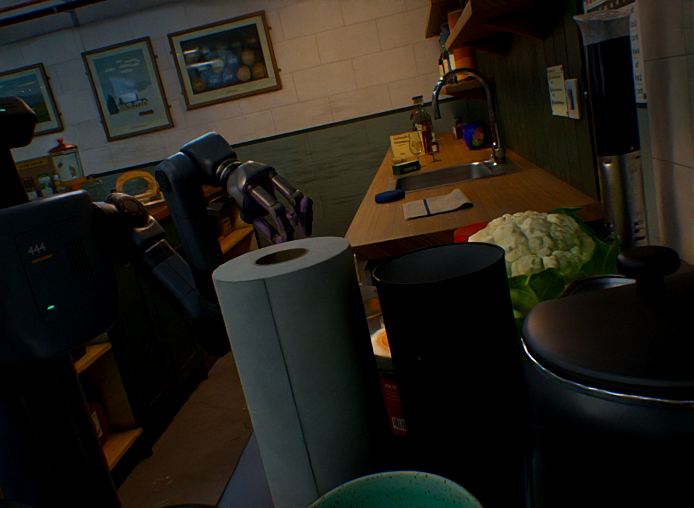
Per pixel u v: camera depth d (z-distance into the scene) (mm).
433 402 438
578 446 227
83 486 1401
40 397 1323
